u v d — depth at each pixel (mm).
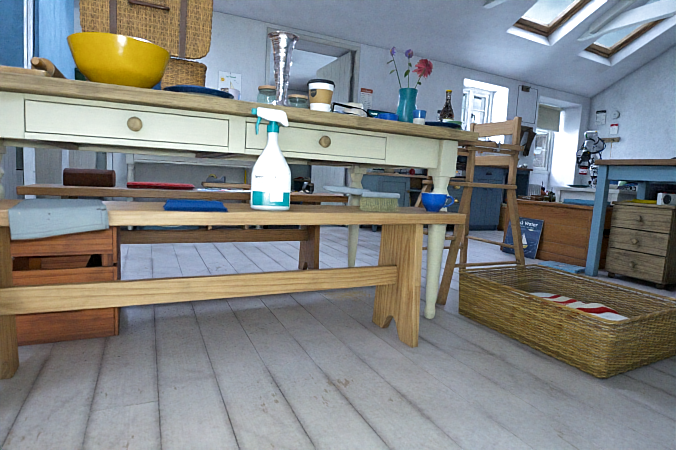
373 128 1289
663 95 5074
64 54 2554
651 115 5210
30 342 1145
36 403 868
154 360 1110
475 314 1569
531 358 1257
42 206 839
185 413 875
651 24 4735
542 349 1298
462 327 1506
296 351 1224
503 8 3972
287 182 1052
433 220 1249
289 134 1233
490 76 5009
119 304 993
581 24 4347
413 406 955
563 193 3385
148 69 1042
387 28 4026
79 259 1527
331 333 1382
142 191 1685
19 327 1127
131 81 1037
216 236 1967
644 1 4115
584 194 3217
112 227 1212
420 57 4515
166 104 1015
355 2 3653
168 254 2498
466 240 2350
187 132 1103
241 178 3810
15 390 911
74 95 935
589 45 4723
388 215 1170
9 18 2687
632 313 1479
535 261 2949
